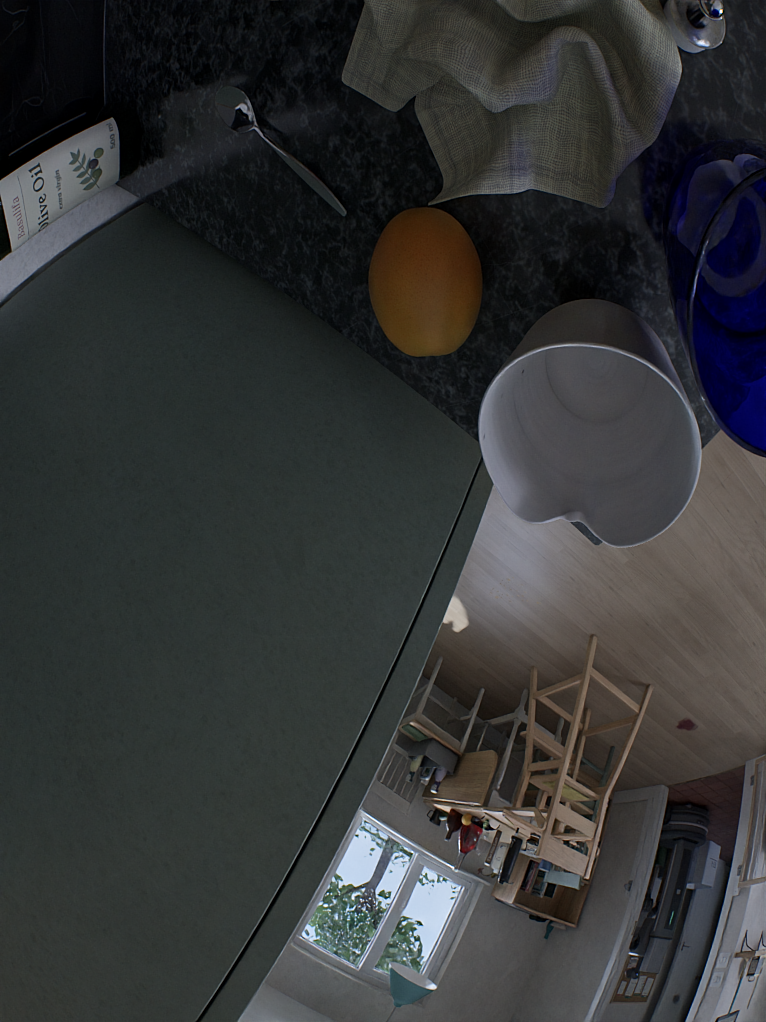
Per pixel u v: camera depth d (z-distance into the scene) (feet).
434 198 0.680
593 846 4.275
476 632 7.376
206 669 0.691
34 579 0.639
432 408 1.161
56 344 0.902
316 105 0.669
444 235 0.577
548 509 0.665
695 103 0.329
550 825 4.362
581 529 0.925
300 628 0.782
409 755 8.464
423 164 0.650
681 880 5.748
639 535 0.540
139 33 0.685
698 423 0.605
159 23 0.651
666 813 7.230
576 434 0.718
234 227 0.974
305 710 0.711
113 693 0.610
